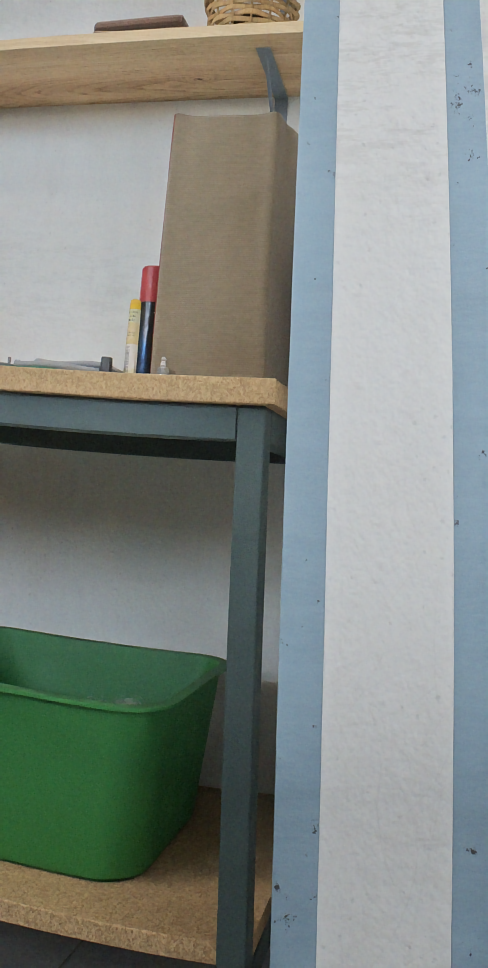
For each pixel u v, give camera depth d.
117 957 0.801
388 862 0.433
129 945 0.597
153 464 1.172
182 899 0.663
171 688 0.975
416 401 0.532
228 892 0.594
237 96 1.354
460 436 0.519
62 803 0.696
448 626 0.480
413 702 0.466
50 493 1.174
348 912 0.425
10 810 0.699
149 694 0.973
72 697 0.717
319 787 0.453
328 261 0.572
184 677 0.980
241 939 0.579
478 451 0.514
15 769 0.708
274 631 1.069
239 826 0.613
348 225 0.581
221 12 1.245
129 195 1.331
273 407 0.753
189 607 1.093
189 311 0.840
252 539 0.700
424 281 0.560
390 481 0.516
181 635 1.081
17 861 0.687
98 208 1.331
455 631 0.477
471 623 0.477
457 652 0.472
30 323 1.275
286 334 0.960
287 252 0.917
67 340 1.257
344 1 0.647
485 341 0.538
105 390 0.752
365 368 0.544
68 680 0.989
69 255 1.308
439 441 0.521
